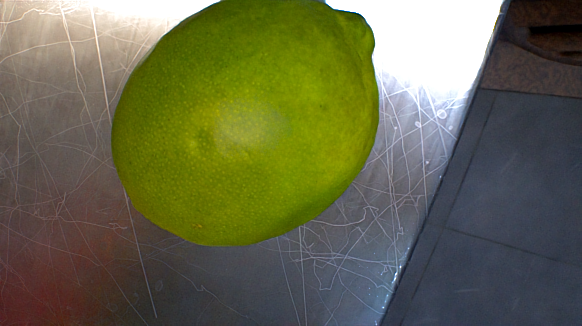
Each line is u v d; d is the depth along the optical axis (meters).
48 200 0.203
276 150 0.143
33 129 0.196
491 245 1.211
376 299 0.218
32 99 0.194
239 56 0.142
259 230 0.157
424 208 0.209
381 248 0.213
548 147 1.159
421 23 0.192
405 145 0.203
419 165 0.205
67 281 0.212
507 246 1.214
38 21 0.187
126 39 0.190
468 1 0.190
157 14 0.188
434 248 1.207
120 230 0.207
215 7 0.153
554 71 0.982
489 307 1.251
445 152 0.204
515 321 1.265
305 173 0.148
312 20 0.151
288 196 0.150
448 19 0.192
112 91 0.194
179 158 0.145
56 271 0.211
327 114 0.146
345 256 0.213
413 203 0.209
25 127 0.196
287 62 0.142
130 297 0.215
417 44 0.194
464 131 1.144
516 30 0.868
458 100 0.199
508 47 0.969
